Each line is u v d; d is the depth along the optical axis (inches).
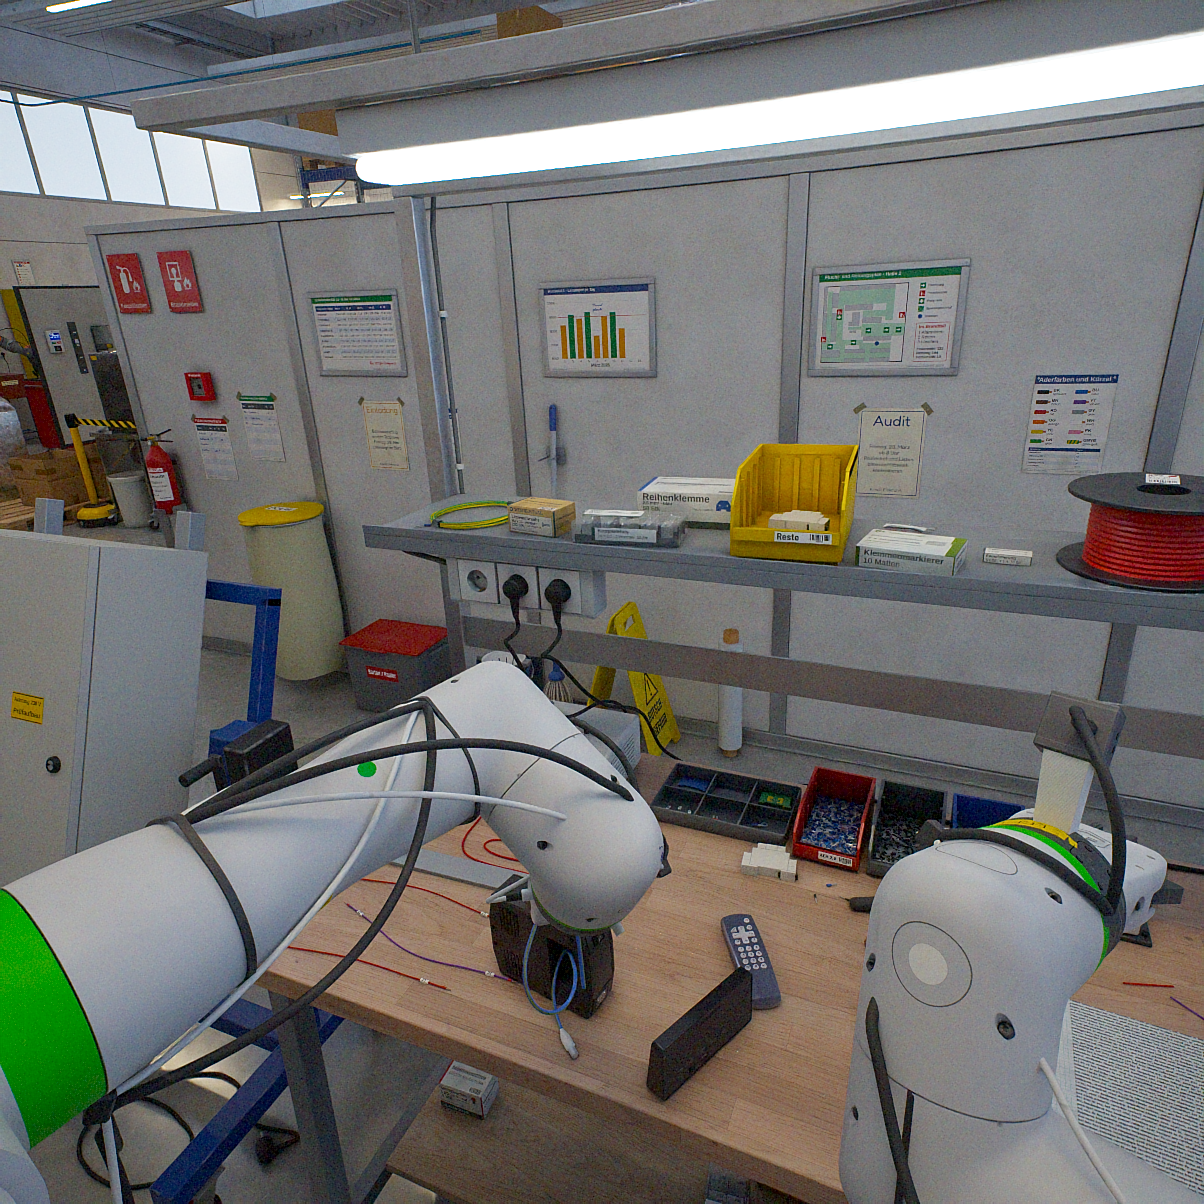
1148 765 109.66
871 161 98.50
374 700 147.02
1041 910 17.89
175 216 534.99
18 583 61.28
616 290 116.18
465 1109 67.20
